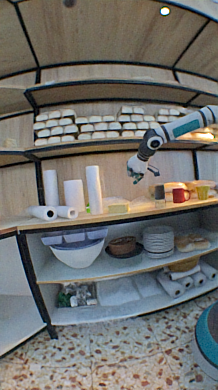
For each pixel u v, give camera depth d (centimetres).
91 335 84.9
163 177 133.6
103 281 128.9
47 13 54.2
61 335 84.1
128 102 126.1
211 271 99.4
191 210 83.8
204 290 90.9
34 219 88.8
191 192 106.3
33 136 118.6
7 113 111.2
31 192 121.3
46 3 45.4
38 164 118.2
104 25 73.8
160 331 80.9
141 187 131.7
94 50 102.4
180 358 54.8
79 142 92.9
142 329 86.1
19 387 36.3
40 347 70.6
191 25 64.9
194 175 137.4
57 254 84.1
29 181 120.6
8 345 53.7
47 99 106.9
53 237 88.9
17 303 95.1
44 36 75.7
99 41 91.6
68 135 94.5
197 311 90.3
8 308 87.4
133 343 74.5
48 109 118.4
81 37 84.6
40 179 119.2
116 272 83.2
